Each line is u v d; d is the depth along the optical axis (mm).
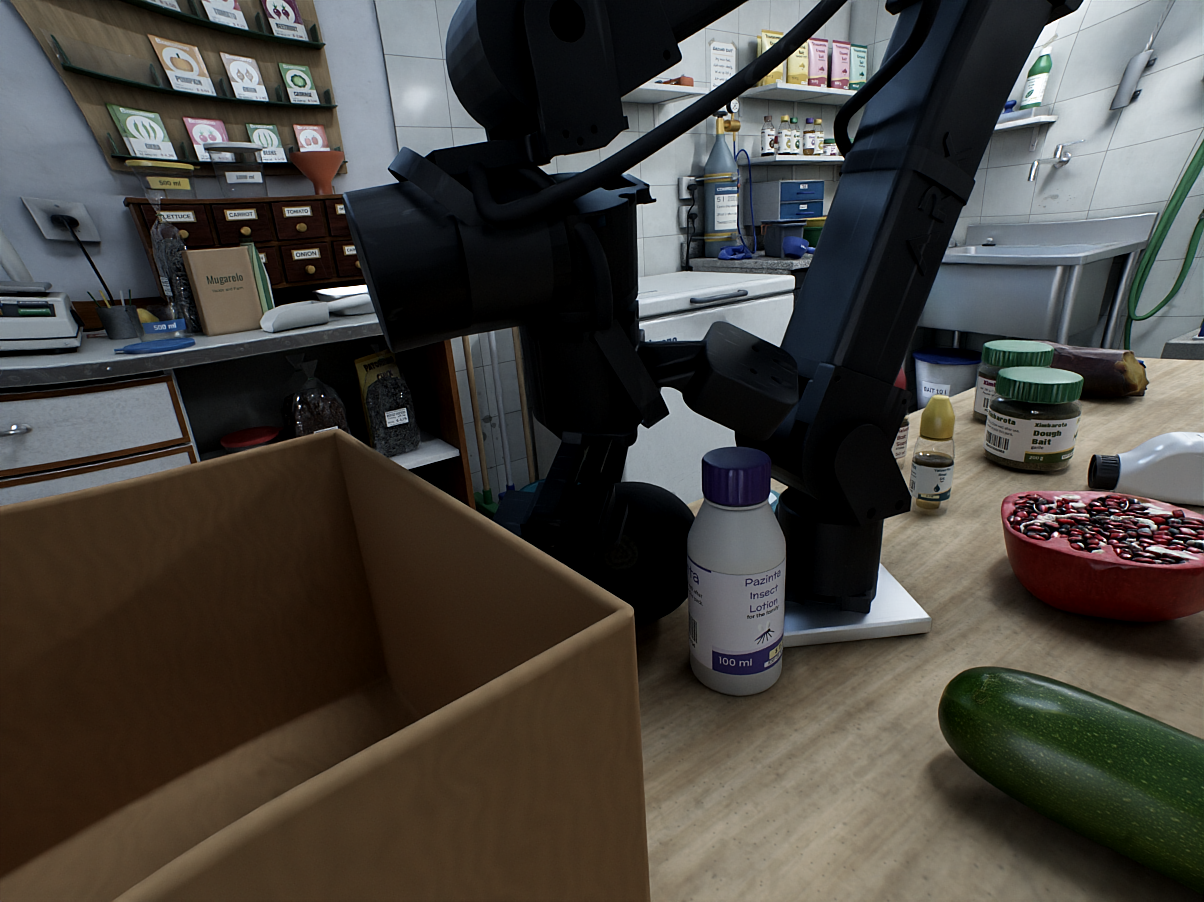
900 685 337
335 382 2062
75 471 1254
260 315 1498
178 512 275
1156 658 349
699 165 2773
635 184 270
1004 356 672
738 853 254
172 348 1286
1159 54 2397
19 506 245
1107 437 650
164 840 276
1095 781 234
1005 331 2452
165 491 270
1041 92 2547
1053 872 246
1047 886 242
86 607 264
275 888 110
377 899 125
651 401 298
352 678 347
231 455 285
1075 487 546
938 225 325
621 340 282
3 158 1574
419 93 2018
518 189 244
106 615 268
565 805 154
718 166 2653
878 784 280
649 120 2563
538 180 244
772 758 297
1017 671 266
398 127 2006
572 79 224
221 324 1452
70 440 1240
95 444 1261
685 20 244
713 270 2703
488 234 233
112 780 286
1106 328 2571
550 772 148
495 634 222
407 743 121
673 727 319
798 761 295
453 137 2117
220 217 1606
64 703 269
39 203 1582
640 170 2595
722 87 244
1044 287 2310
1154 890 246
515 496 311
